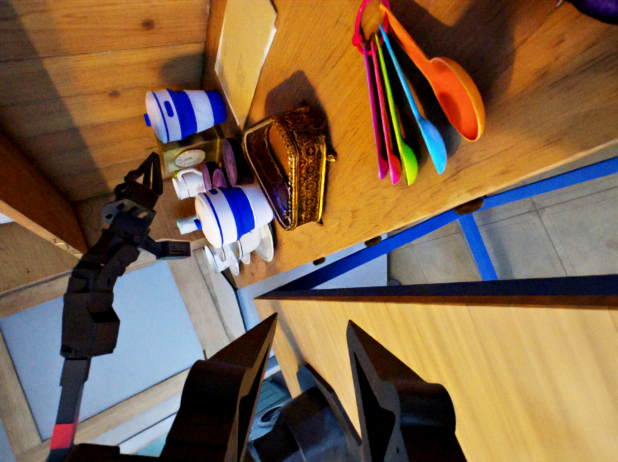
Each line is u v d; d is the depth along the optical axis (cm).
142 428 196.6
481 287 25.8
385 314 32.6
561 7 15.7
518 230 110.4
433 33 21.5
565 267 101.7
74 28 44.7
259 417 439.7
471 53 19.9
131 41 50.4
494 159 21.0
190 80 64.8
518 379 21.6
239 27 43.7
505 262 118.5
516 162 19.9
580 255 97.0
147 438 195.1
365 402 15.1
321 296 48.1
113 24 46.5
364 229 35.8
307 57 33.9
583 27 15.3
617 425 17.2
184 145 63.6
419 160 26.1
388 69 25.6
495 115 20.0
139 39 50.7
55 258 90.7
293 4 32.9
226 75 53.2
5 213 48.0
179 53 56.8
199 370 11.5
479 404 25.6
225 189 47.4
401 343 31.9
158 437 207.3
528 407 21.7
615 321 15.7
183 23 51.2
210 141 65.8
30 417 168.3
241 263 92.2
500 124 19.9
